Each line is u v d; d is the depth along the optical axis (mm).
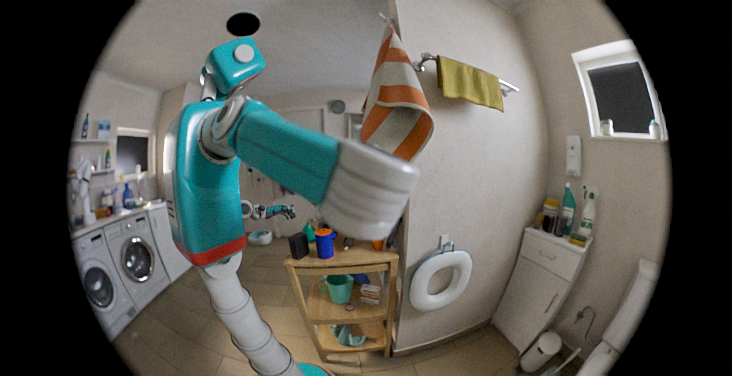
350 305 679
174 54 501
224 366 367
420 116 486
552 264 452
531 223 693
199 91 1294
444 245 548
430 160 536
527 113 588
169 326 363
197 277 1097
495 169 587
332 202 141
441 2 438
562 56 327
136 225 512
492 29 493
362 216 135
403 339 664
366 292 675
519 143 597
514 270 696
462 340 719
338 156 140
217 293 221
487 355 532
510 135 582
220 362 380
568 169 491
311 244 667
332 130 2393
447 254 551
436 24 460
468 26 477
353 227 138
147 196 903
